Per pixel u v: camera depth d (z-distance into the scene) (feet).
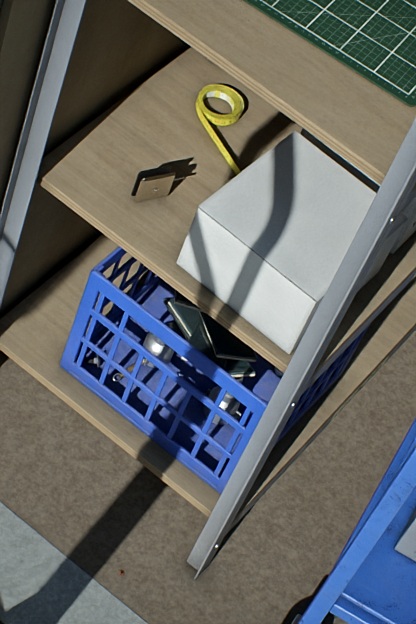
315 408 8.755
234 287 7.276
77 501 8.486
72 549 8.308
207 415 8.491
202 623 8.243
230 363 8.240
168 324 8.511
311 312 7.061
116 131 7.840
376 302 7.611
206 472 8.238
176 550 8.461
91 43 7.335
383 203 6.284
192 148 7.901
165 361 8.585
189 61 8.261
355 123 6.438
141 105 7.988
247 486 7.743
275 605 8.413
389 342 9.165
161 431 8.291
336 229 7.273
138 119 7.925
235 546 8.566
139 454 8.295
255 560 8.546
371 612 7.695
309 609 7.828
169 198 7.669
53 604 8.090
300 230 7.211
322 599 7.728
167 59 8.291
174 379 7.977
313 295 7.005
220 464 8.138
